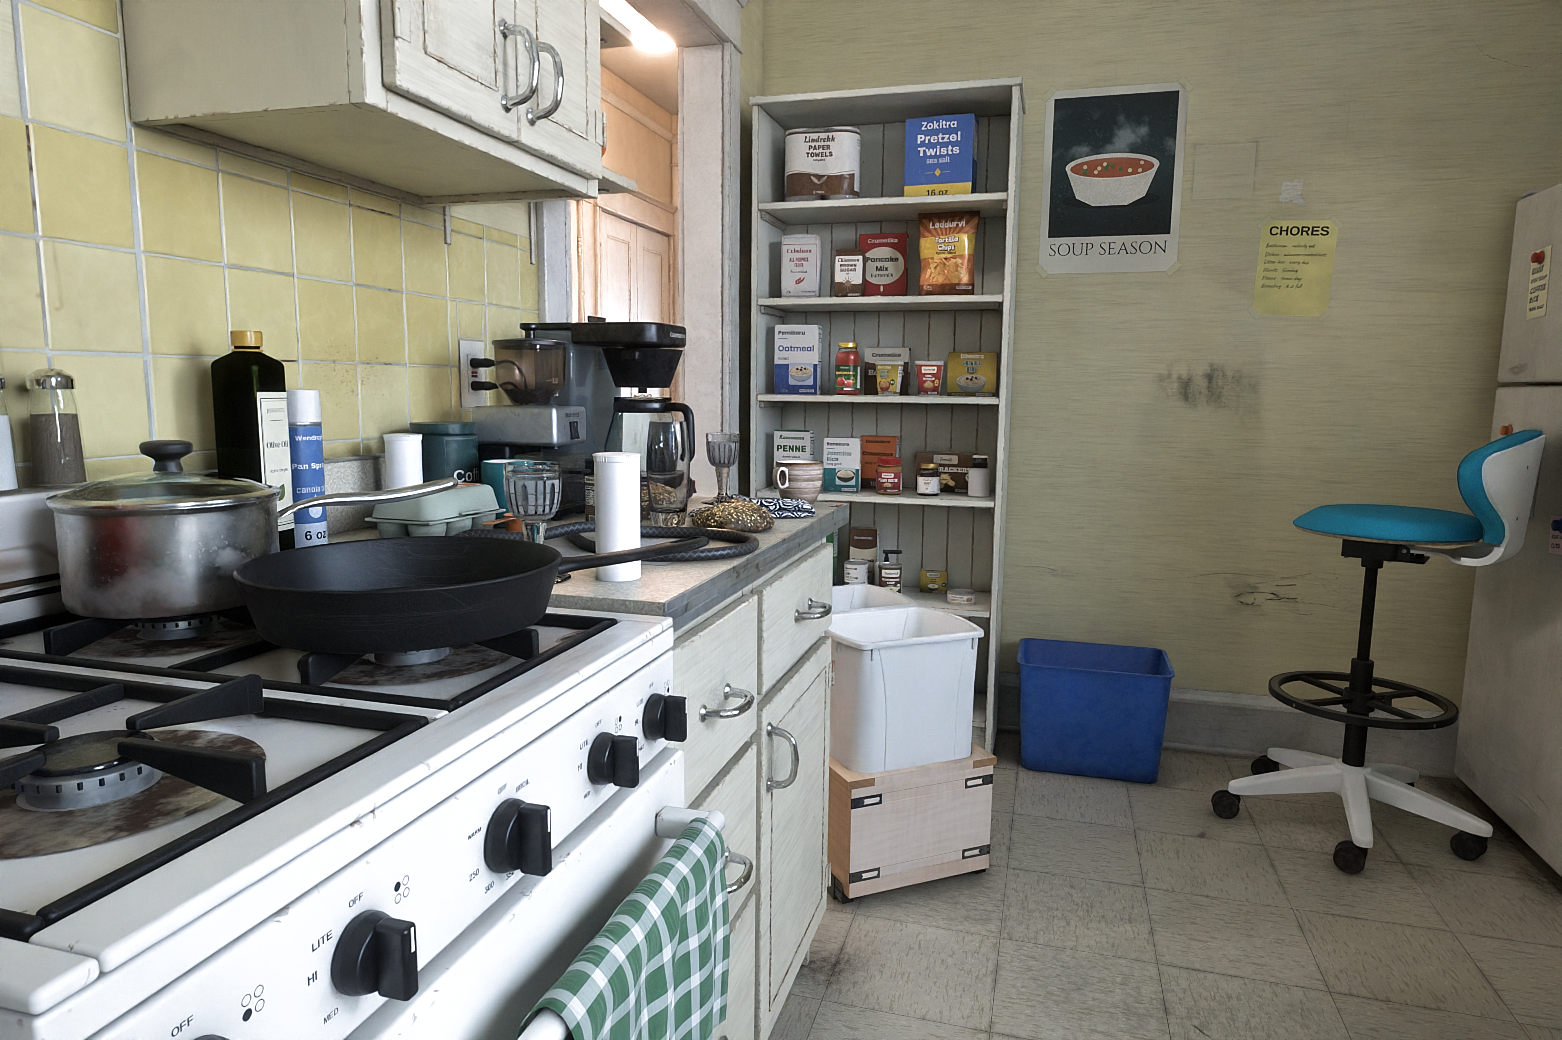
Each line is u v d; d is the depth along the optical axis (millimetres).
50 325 959
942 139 2789
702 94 2786
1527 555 2385
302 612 689
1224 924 2036
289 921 461
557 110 1265
